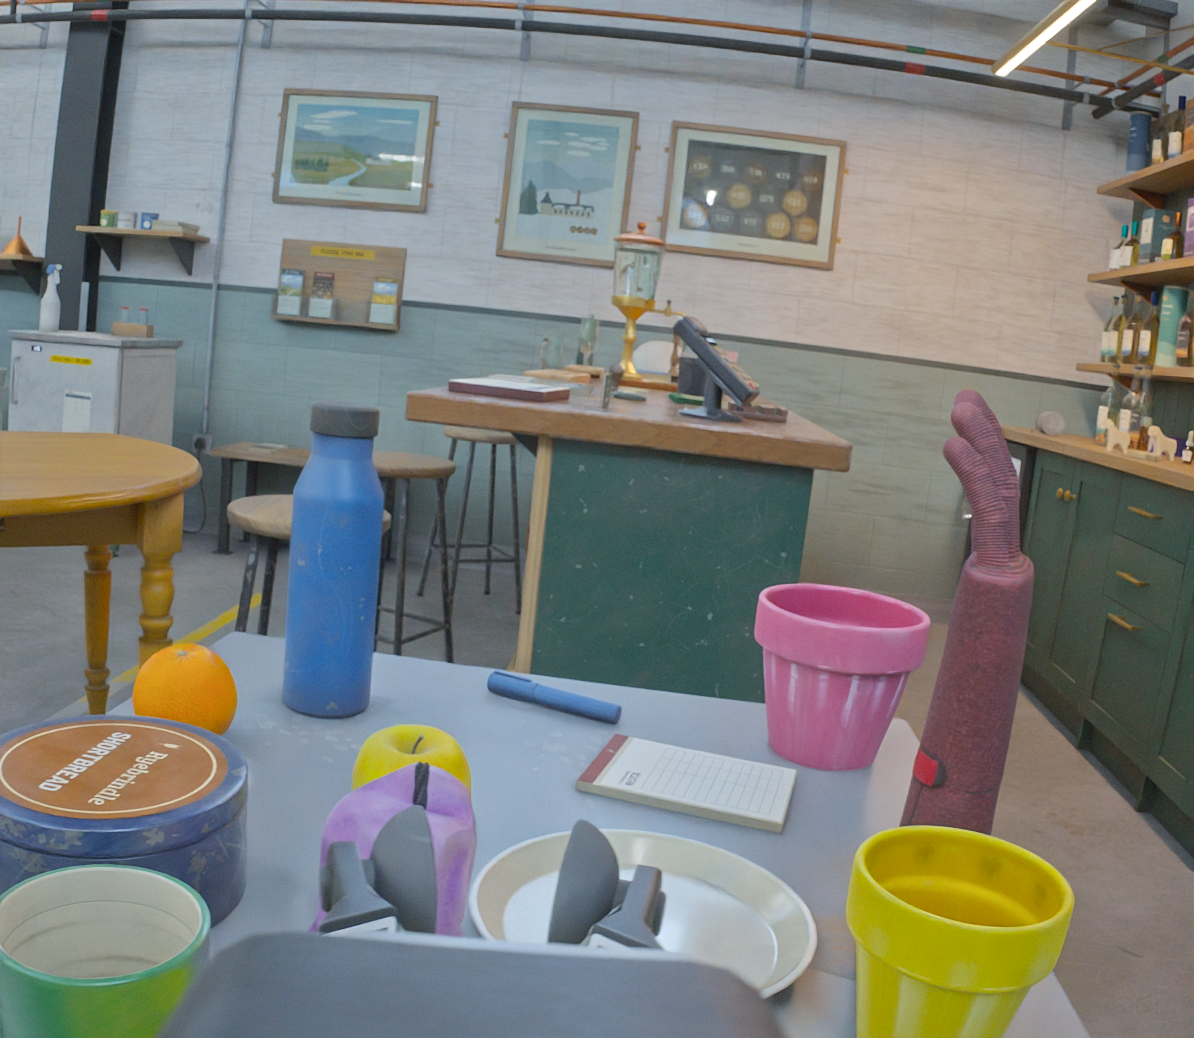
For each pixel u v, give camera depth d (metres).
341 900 0.223
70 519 1.734
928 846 0.502
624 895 0.252
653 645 1.641
